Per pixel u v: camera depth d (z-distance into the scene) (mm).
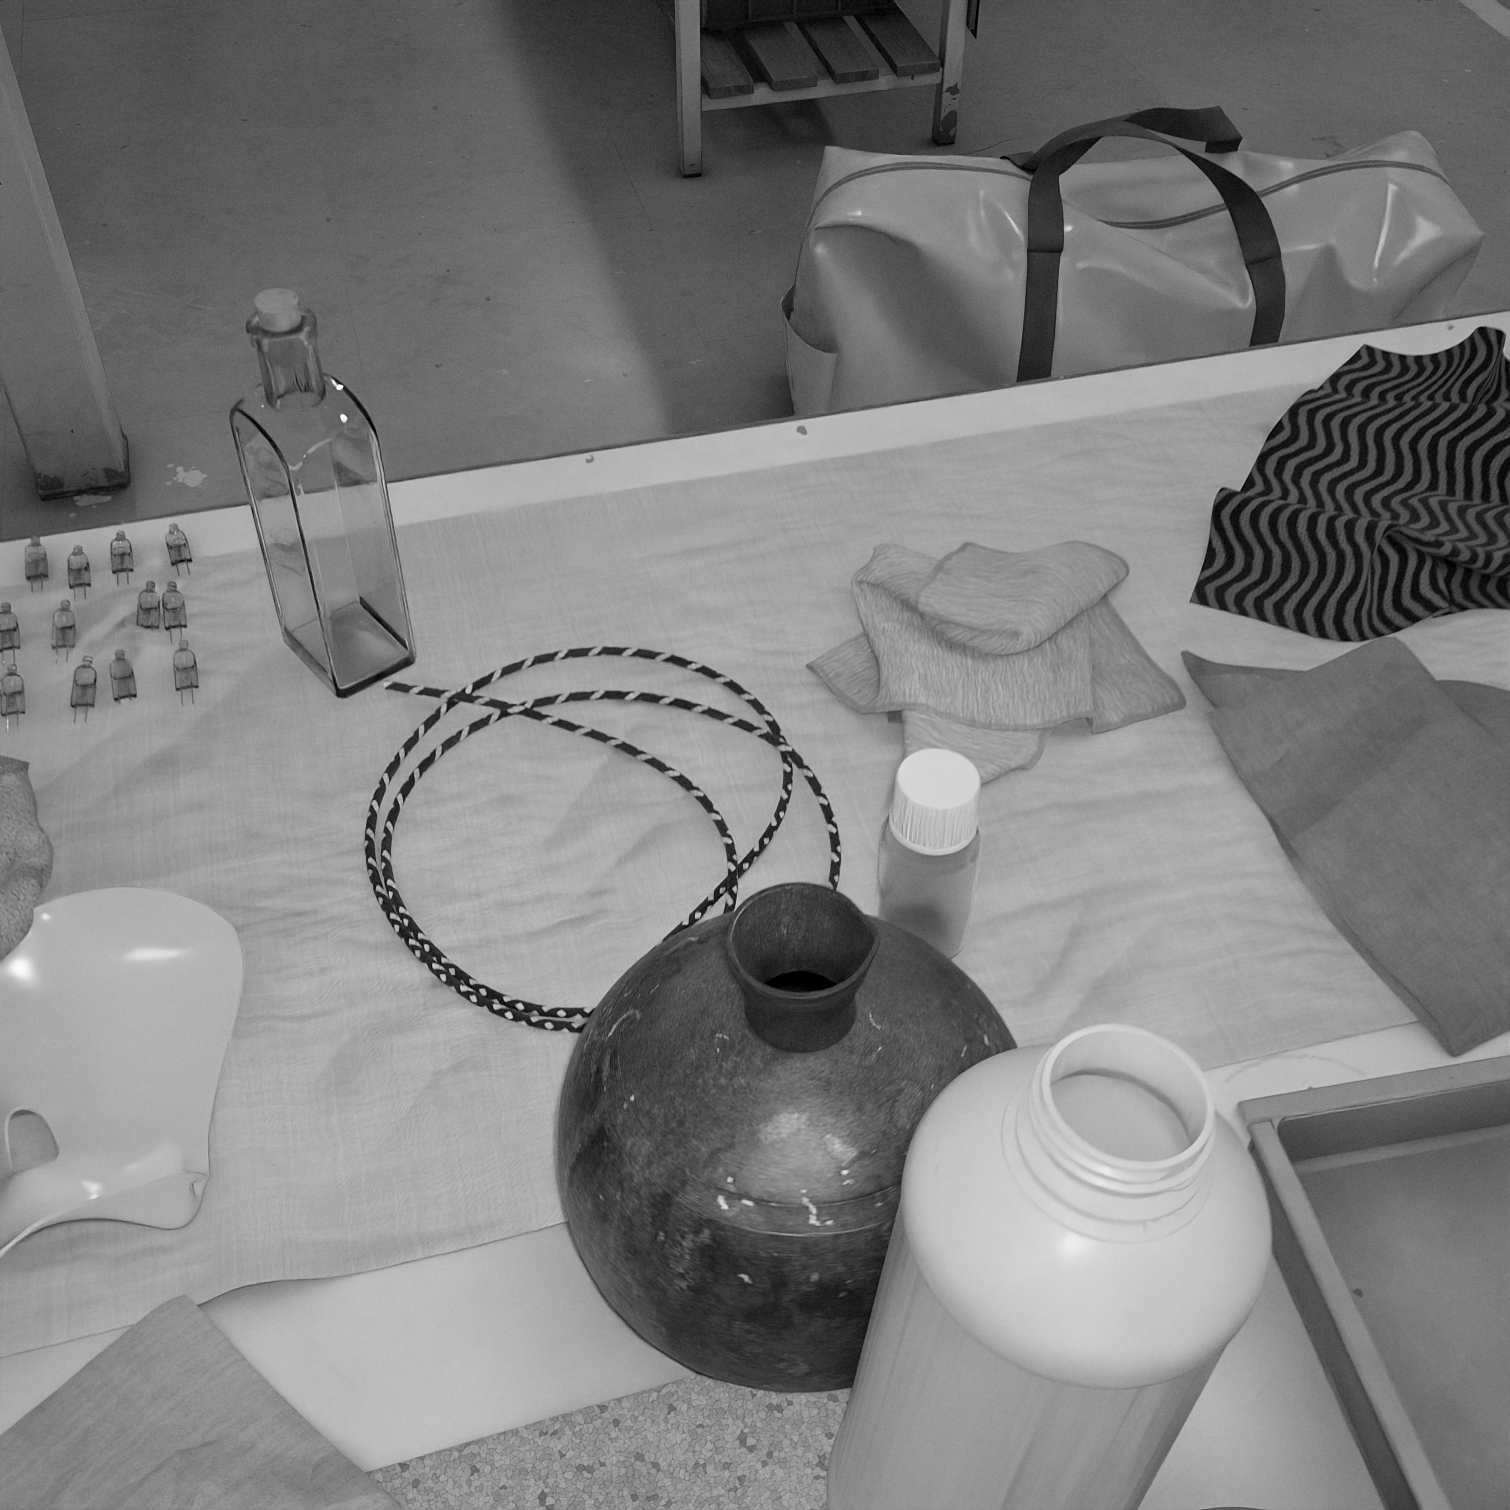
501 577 850
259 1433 554
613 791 752
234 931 657
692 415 2247
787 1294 519
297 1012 671
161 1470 540
